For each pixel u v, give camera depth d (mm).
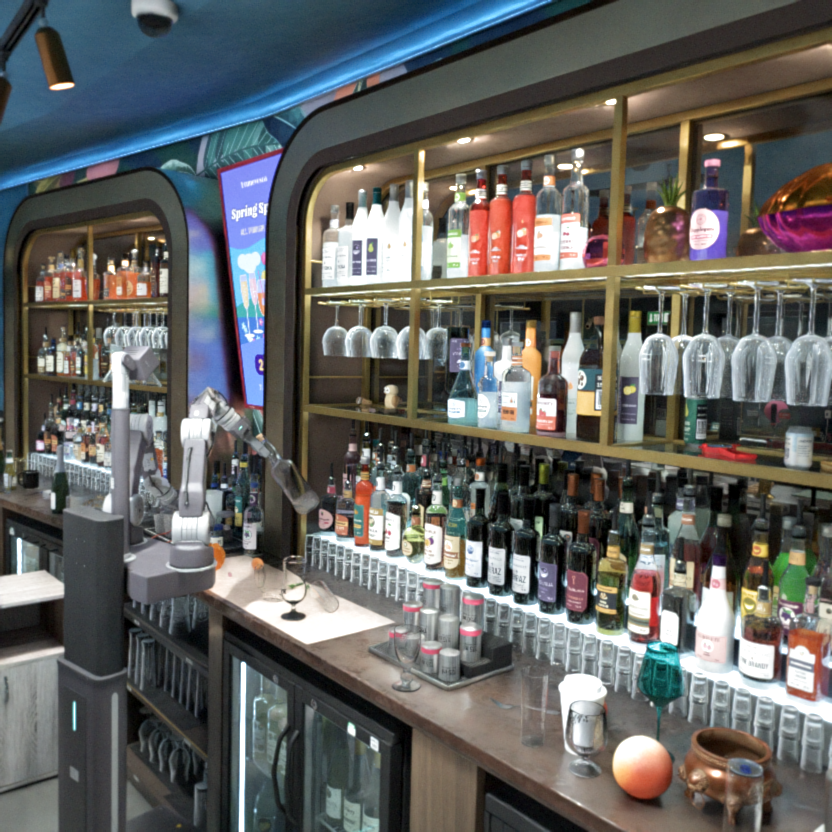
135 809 3194
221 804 2712
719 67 1739
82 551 2302
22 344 5030
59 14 2221
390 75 3136
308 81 3455
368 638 2308
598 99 1984
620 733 1773
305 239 3026
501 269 2339
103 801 2286
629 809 1478
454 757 1795
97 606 2262
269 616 2469
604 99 1972
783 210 1695
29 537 4011
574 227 2124
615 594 2072
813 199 1636
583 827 1496
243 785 2592
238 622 2534
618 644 2052
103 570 2255
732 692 1807
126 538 2396
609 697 1958
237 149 4031
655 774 1476
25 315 5013
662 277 2065
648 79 1874
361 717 2077
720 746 1579
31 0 1909
